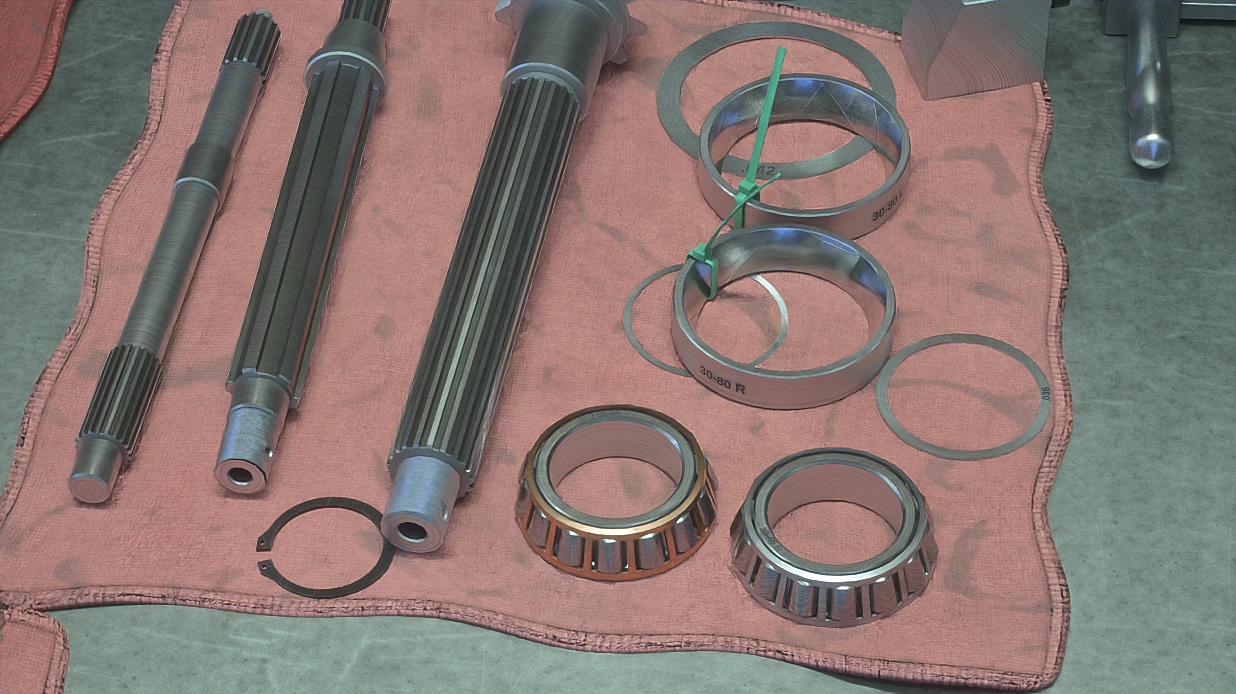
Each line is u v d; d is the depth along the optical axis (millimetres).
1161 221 1136
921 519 1005
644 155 1168
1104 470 1047
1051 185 1152
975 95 1189
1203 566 1015
